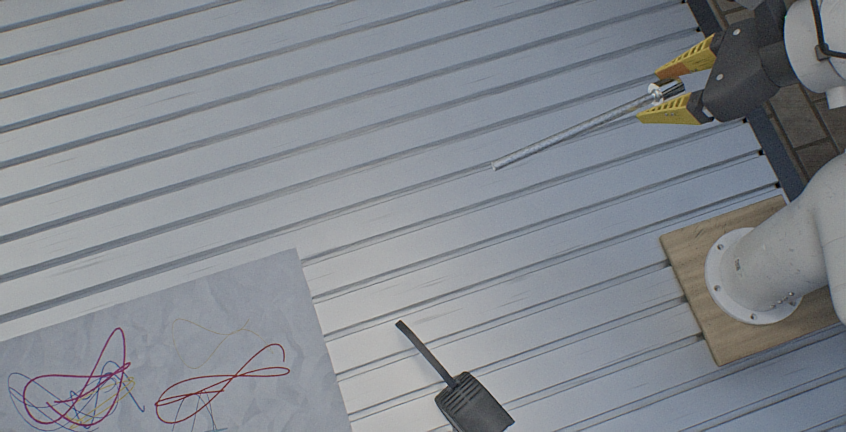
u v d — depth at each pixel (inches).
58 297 38.59
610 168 41.91
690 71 29.44
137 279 39.48
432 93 42.89
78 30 43.25
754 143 42.71
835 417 38.22
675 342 39.47
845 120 78.98
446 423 37.40
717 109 26.25
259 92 43.02
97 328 38.15
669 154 42.30
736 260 37.38
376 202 41.28
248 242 40.32
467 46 43.90
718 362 38.50
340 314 38.85
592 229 40.78
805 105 79.36
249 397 37.41
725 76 25.98
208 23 43.71
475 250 40.21
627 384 38.33
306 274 39.42
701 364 38.78
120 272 39.08
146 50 43.03
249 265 39.44
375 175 41.25
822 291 39.74
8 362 37.48
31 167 40.63
